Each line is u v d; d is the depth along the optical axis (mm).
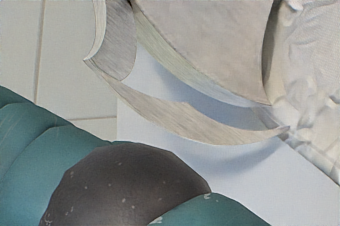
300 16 328
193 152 446
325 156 326
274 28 348
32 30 696
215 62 311
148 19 293
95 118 809
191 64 305
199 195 80
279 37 345
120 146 83
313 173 338
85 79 765
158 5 295
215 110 414
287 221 363
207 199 79
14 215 82
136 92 305
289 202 359
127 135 539
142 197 77
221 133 328
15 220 82
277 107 355
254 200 389
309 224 347
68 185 79
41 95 755
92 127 816
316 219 341
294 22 333
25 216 81
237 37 315
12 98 90
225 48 312
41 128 86
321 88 322
